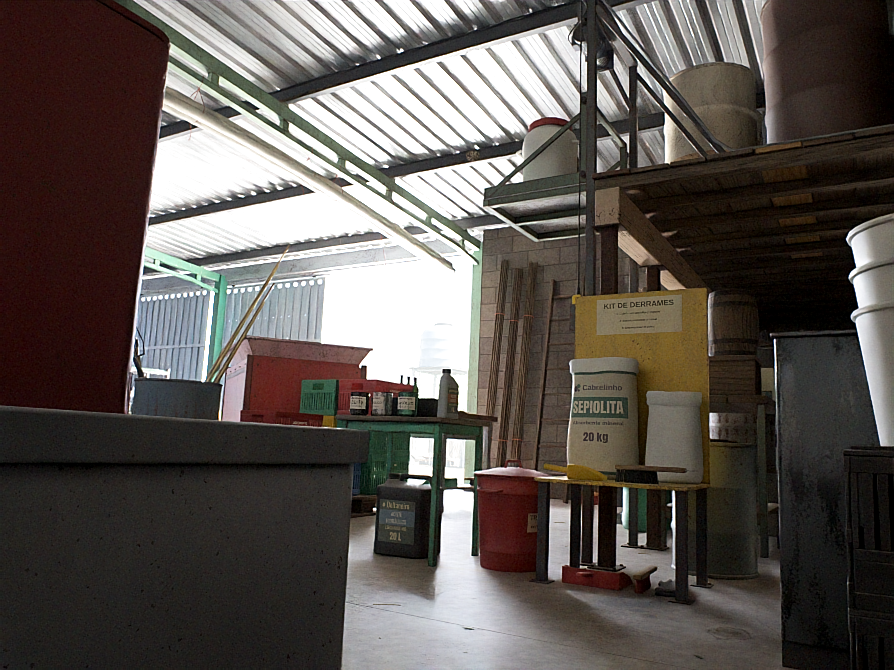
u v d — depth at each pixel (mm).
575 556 3138
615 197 3443
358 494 4949
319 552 539
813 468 1801
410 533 3262
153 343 11715
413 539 3253
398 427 3277
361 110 5912
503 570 3015
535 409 7711
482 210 7924
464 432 3363
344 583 563
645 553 3694
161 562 417
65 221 518
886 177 3187
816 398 1824
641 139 6093
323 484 546
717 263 4972
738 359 3960
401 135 6298
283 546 506
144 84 582
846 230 3940
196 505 441
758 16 4372
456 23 4685
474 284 8374
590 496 3319
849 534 1232
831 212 3664
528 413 7747
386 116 6001
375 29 4842
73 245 522
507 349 7758
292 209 8295
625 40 3608
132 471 404
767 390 4386
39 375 496
